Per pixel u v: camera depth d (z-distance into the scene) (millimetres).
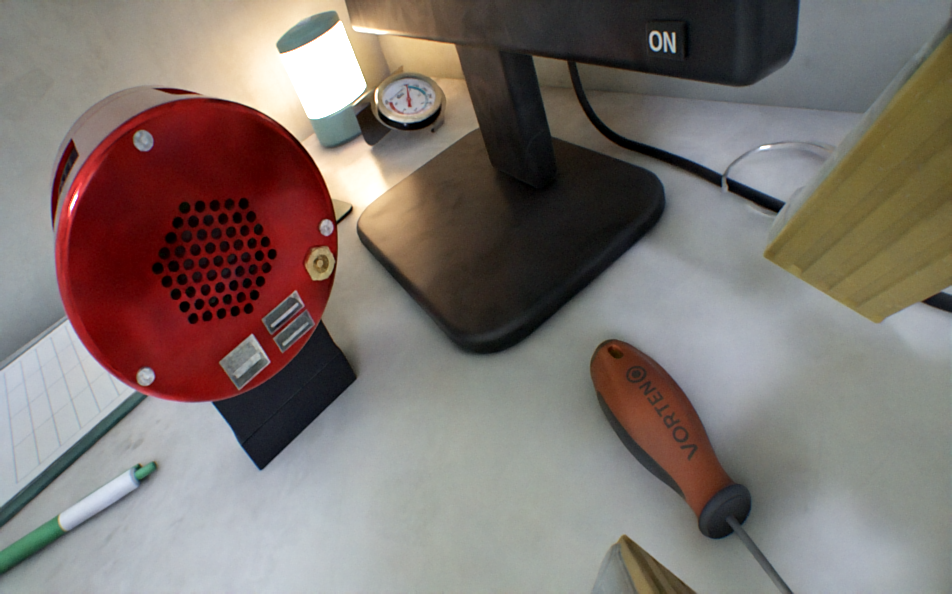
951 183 72
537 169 326
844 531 161
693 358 223
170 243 148
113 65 517
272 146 157
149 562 259
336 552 223
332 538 229
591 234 286
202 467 293
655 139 351
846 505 165
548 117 432
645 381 192
